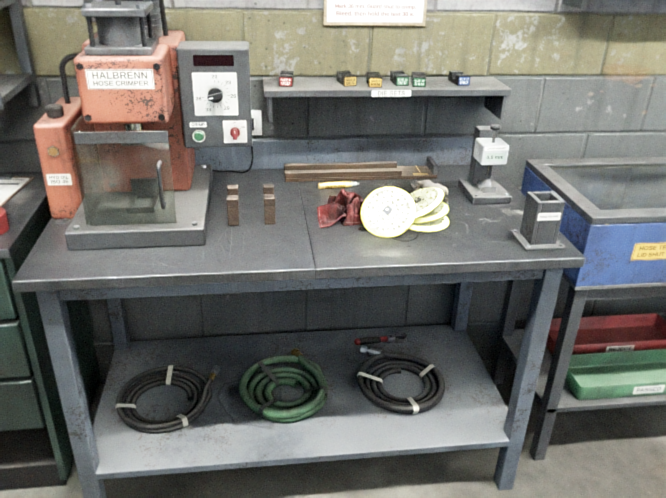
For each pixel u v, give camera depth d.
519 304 2.533
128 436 1.919
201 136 1.640
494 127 1.818
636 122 2.217
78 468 1.770
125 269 1.489
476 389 2.153
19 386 1.760
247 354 2.288
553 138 2.205
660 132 2.252
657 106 2.199
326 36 1.941
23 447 2.031
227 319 2.387
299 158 2.085
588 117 2.185
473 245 1.646
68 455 1.994
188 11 1.858
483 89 1.910
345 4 1.895
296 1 1.882
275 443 1.910
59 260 1.518
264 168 2.086
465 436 1.957
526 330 1.789
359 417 2.018
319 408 2.027
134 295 1.542
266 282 1.573
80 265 1.499
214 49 1.552
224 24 1.886
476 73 2.058
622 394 2.105
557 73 2.094
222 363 2.239
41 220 1.822
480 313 2.531
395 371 2.203
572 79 2.111
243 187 1.947
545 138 2.201
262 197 1.884
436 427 1.988
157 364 2.224
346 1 1.891
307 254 1.578
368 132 2.106
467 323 2.550
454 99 2.090
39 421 1.827
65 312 1.560
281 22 1.904
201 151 2.031
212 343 2.341
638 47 2.088
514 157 2.221
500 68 2.061
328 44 1.953
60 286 1.449
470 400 2.103
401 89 1.882
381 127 2.103
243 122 1.647
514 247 1.642
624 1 2.009
